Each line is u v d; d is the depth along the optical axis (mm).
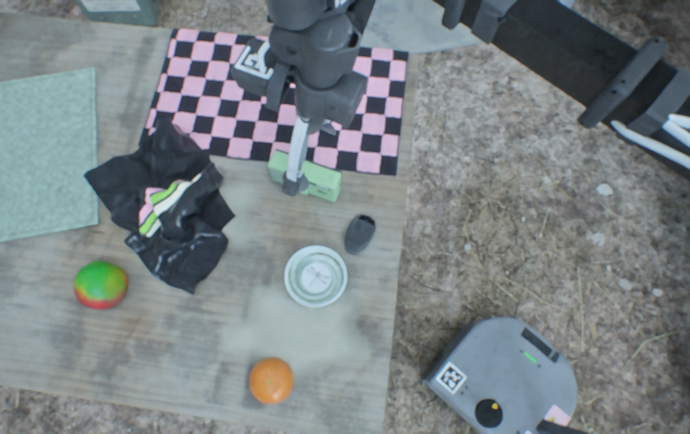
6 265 741
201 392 675
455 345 1288
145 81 846
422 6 1814
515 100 1677
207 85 838
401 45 1754
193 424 1357
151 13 1745
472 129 1643
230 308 713
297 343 693
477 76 1712
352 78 447
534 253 1498
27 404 1384
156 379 682
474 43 1755
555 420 1194
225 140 802
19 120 820
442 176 1589
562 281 1467
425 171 1596
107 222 761
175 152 766
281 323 703
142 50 867
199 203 761
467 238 1516
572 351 1400
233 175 783
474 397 1217
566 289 1459
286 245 742
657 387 1362
